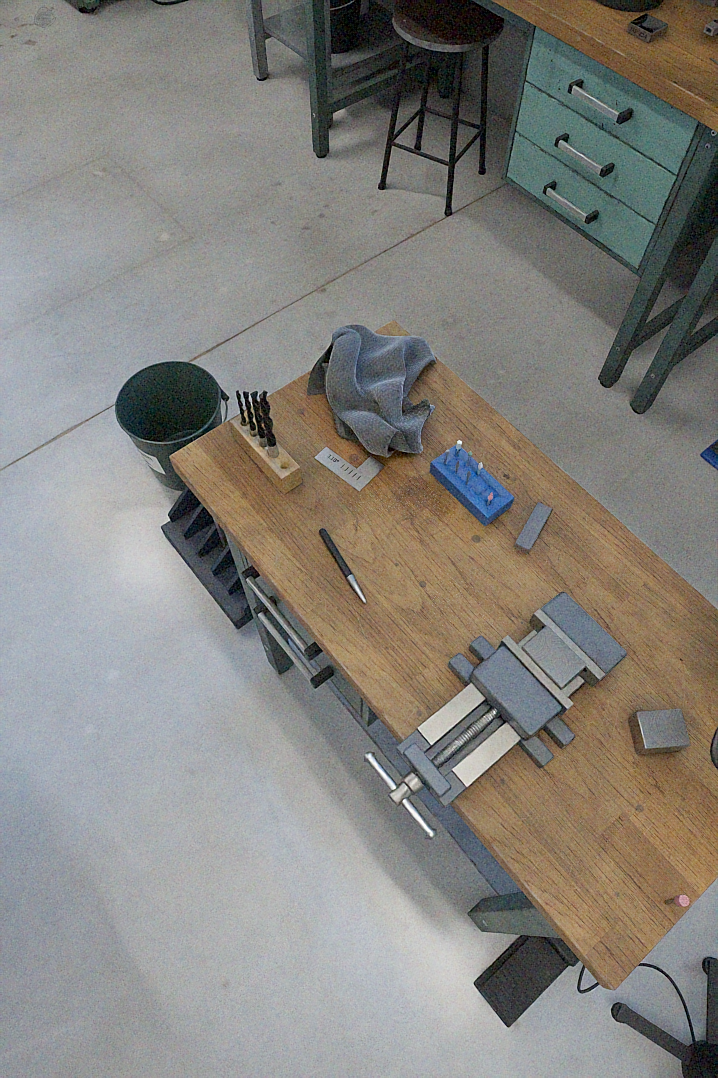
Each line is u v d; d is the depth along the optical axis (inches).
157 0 125.22
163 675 67.41
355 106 109.97
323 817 61.57
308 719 65.55
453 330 88.01
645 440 80.40
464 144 105.58
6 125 107.69
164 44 118.32
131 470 78.18
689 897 28.36
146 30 120.43
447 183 94.55
